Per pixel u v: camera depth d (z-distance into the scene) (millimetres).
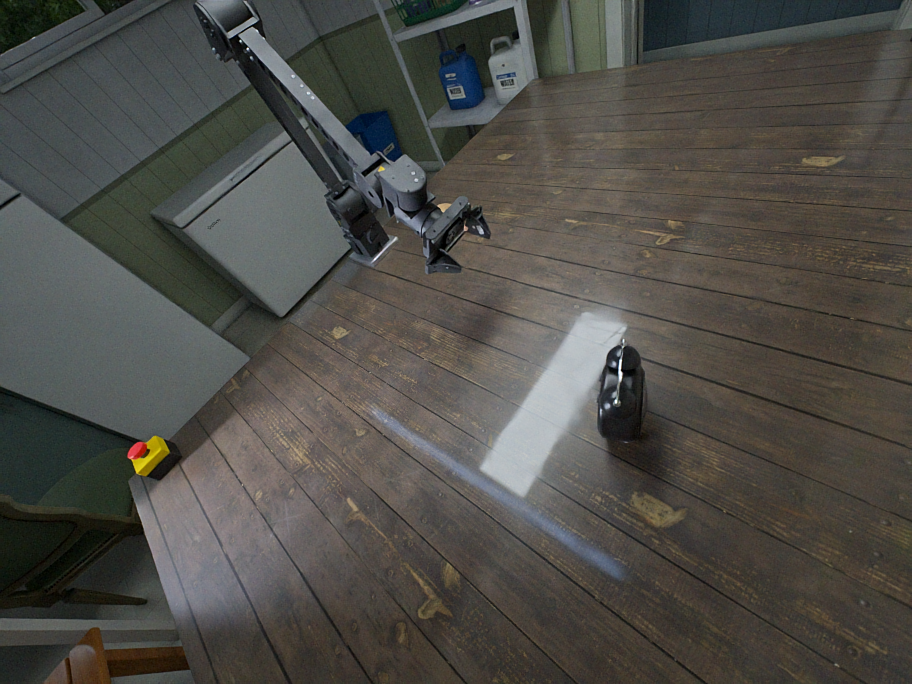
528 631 439
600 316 668
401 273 978
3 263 1446
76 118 1902
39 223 1484
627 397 427
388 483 624
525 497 531
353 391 783
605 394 441
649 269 691
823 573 379
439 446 630
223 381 2231
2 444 1679
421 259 982
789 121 789
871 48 833
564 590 450
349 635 507
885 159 646
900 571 361
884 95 735
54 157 1887
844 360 486
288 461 733
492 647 442
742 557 409
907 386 445
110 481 1418
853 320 511
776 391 494
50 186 1908
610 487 499
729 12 2364
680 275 658
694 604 401
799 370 499
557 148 1067
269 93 764
